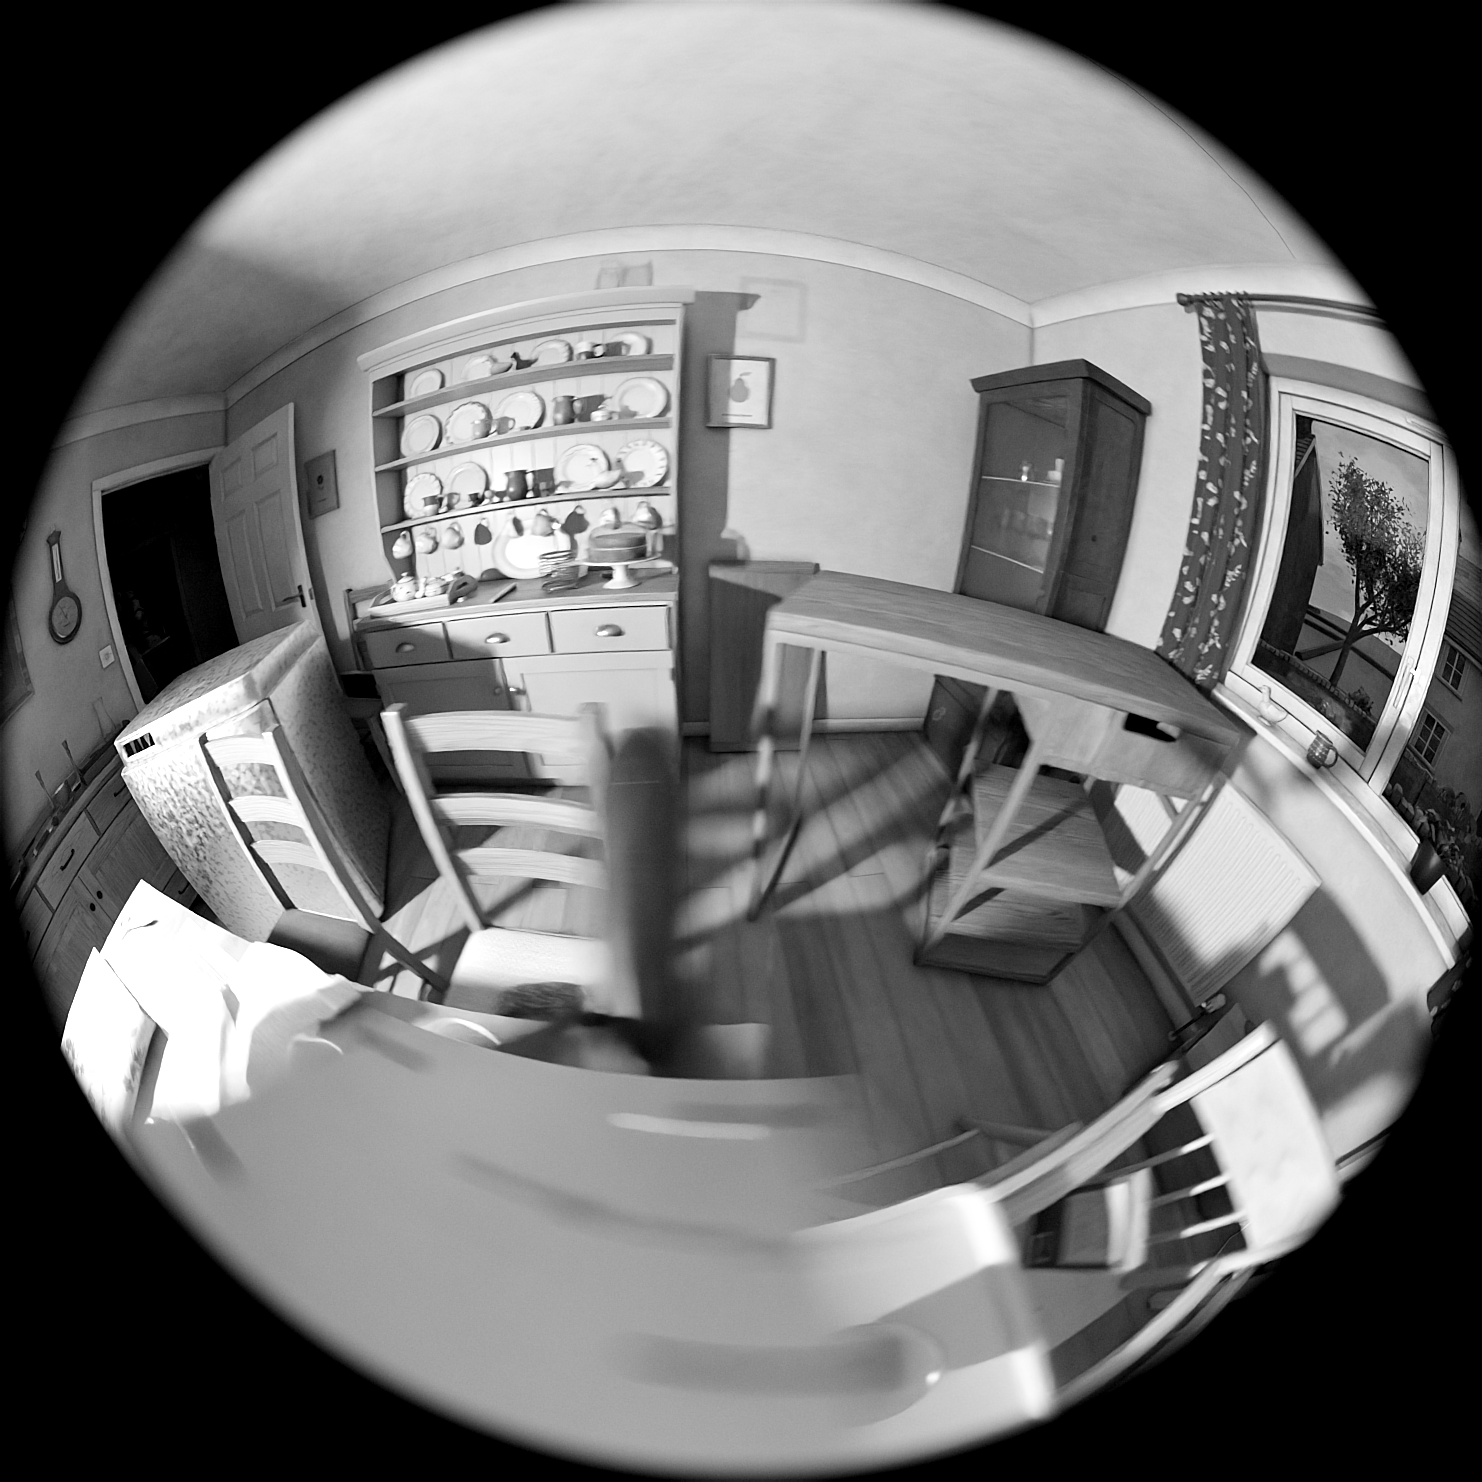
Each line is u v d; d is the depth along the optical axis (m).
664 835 0.169
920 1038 0.950
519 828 1.569
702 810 1.743
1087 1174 0.179
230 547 1.045
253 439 0.794
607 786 0.181
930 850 1.511
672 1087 0.059
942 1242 0.161
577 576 1.524
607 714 1.589
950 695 1.921
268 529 1.087
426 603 1.268
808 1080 0.063
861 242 0.929
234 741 0.443
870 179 0.520
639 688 1.548
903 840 1.630
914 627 0.758
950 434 1.514
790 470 1.581
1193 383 0.568
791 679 1.985
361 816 1.154
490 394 1.193
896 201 0.612
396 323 0.871
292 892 0.787
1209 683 0.800
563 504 1.514
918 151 0.336
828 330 1.243
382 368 0.863
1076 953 0.921
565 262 0.929
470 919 0.709
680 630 1.916
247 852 0.517
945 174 0.407
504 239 0.712
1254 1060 0.124
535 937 0.737
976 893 1.097
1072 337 0.984
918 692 2.238
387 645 1.288
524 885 1.339
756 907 1.263
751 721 2.045
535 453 1.376
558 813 0.625
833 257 1.029
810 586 0.975
